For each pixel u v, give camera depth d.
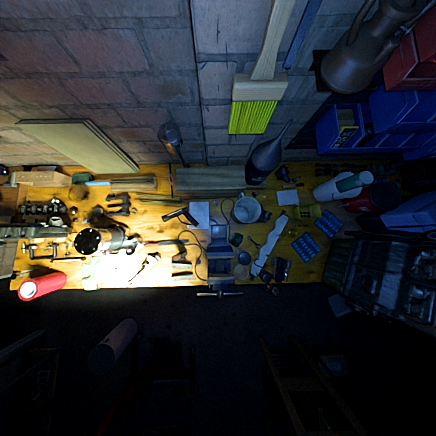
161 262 0.629
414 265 0.353
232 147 0.459
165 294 1.429
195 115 0.417
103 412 1.279
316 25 0.239
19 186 0.680
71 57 0.275
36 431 1.142
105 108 0.388
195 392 1.304
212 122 0.352
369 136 0.398
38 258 0.616
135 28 0.238
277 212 0.664
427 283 0.330
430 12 0.215
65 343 1.292
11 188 0.678
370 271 0.439
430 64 0.253
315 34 0.249
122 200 0.671
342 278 0.518
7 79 0.310
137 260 0.630
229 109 0.315
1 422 1.090
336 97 0.363
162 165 0.698
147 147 0.570
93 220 0.656
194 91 0.346
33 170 0.692
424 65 0.260
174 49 0.265
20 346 1.204
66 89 0.335
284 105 0.390
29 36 0.243
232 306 1.414
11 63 0.281
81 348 1.355
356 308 0.478
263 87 0.232
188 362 1.340
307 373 1.329
